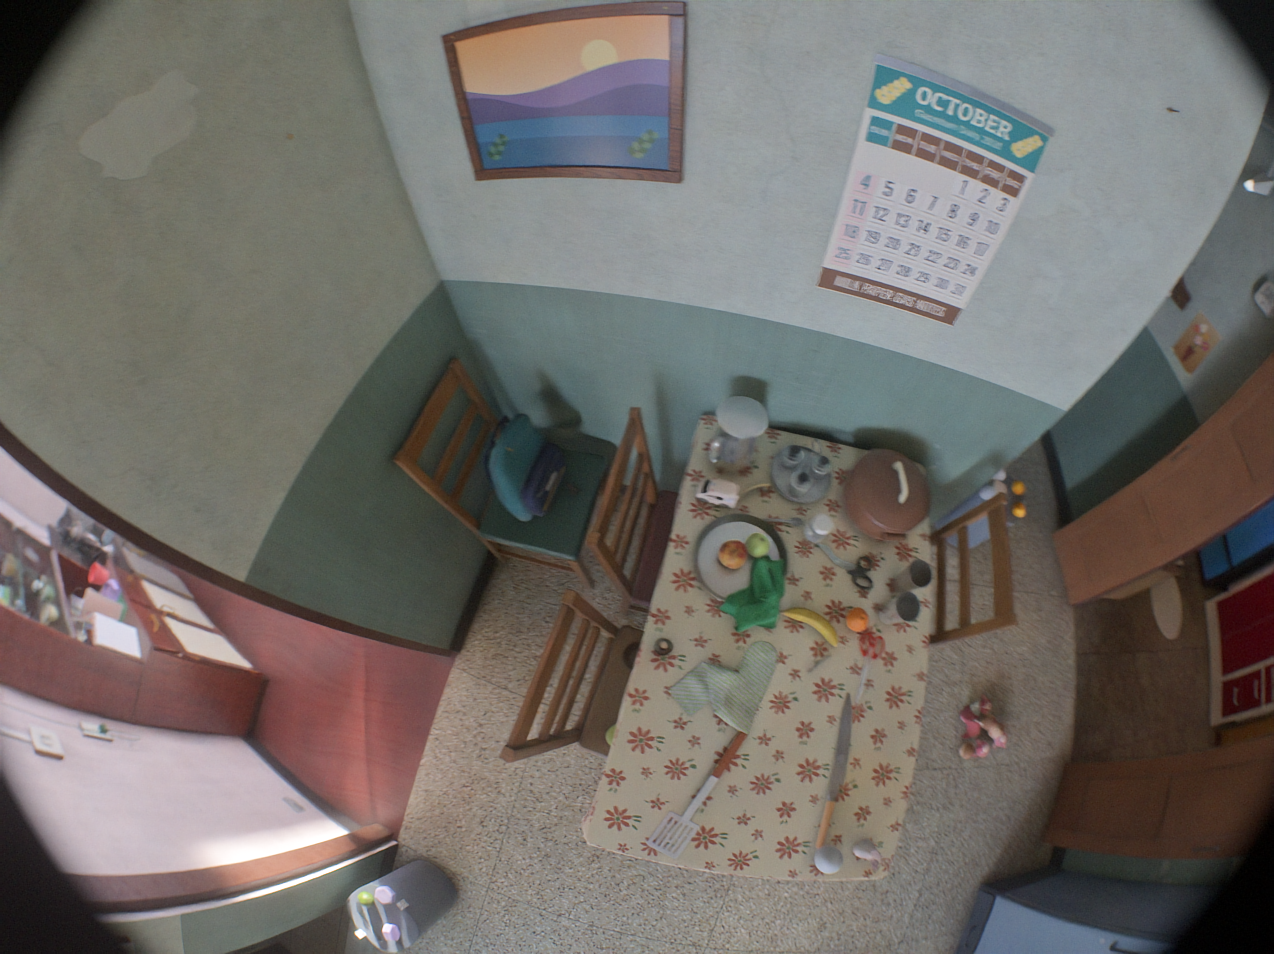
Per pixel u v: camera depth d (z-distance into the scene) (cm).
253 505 59.3
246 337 51.5
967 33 28.0
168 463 39.1
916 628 87.7
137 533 33.8
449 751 131.1
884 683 81.2
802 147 55.9
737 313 91.9
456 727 137.0
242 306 48.8
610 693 108.2
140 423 32.6
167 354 35.8
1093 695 116.1
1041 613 148.1
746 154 60.1
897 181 54.3
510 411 158.4
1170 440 94.8
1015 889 61.6
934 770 117.9
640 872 106.2
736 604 91.9
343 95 49.6
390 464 102.0
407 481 110.7
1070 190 38.7
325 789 112.0
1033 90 29.4
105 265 19.7
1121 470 129.6
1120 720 101.5
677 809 69.0
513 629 161.0
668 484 174.9
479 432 136.6
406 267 89.4
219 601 154.9
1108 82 19.0
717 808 68.7
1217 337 60.0
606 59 48.8
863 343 87.5
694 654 88.4
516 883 100.8
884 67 38.9
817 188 61.4
